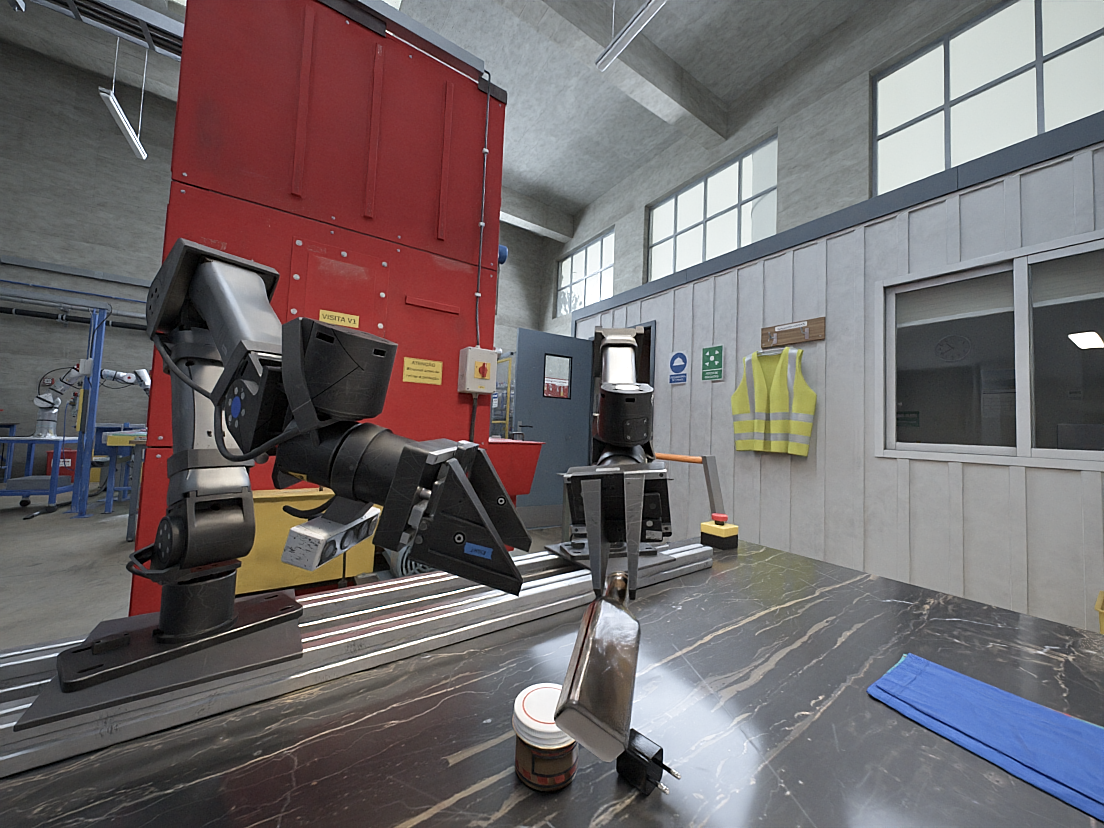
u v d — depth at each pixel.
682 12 4.667
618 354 0.651
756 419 2.682
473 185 1.814
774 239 2.763
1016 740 0.378
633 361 0.643
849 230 2.398
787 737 0.381
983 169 1.927
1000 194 1.892
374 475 0.290
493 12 4.758
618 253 7.794
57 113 5.690
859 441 2.288
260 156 1.373
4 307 5.268
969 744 0.377
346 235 1.518
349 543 0.312
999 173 1.881
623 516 0.383
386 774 0.323
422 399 1.667
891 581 0.824
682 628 0.587
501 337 9.588
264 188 1.377
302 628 0.519
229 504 0.430
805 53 5.040
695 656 0.514
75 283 5.756
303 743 0.350
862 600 0.719
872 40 4.437
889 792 0.326
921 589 0.786
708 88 5.674
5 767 0.305
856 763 0.354
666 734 0.378
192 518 0.393
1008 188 1.864
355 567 1.429
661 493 0.381
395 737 0.361
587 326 4.532
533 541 3.602
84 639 0.424
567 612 0.622
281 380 0.316
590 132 6.608
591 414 4.417
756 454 2.787
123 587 2.308
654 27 4.853
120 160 6.035
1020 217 1.827
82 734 0.330
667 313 3.558
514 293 9.811
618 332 0.688
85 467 3.785
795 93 5.113
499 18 4.825
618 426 0.439
